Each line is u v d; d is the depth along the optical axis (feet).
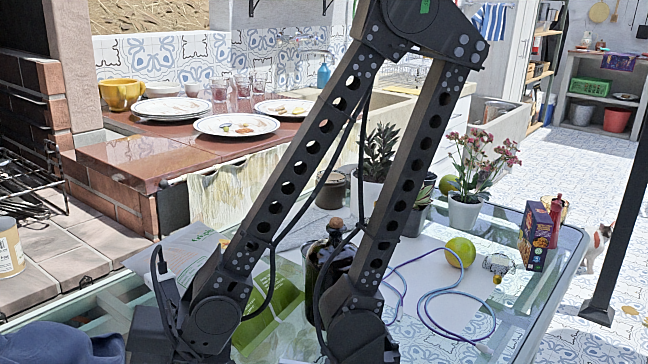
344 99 1.746
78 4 4.178
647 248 9.432
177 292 2.187
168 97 5.722
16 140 4.953
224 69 6.857
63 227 3.851
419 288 3.369
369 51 1.599
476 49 1.585
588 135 17.508
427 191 4.008
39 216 4.020
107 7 6.791
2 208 3.851
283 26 7.638
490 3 12.329
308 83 8.501
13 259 3.140
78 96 4.398
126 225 3.917
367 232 1.923
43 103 4.192
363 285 1.963
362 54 1.597
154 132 4.619
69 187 4.451
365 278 1.951
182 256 2.903
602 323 7.079
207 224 3.967
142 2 7.309
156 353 1.826
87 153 3.975
